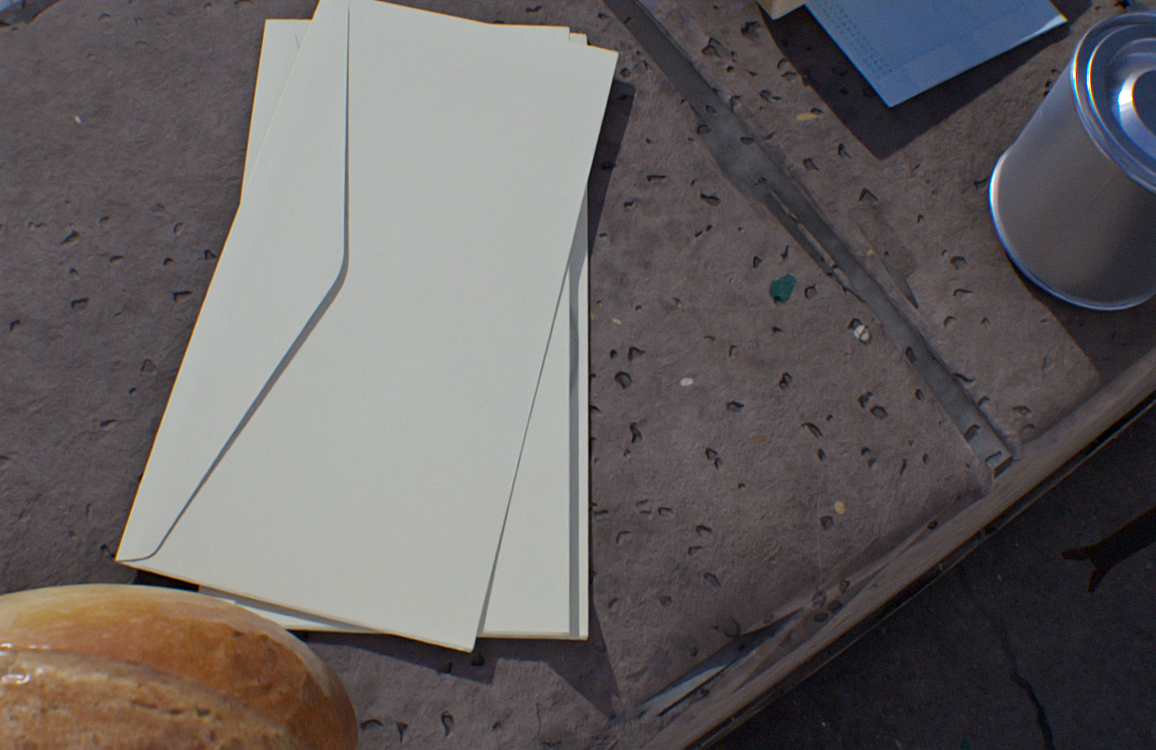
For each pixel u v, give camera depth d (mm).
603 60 470
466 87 461
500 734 381
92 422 406
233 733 310
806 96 480
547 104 460
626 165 461
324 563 391
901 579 651
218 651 319
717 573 409
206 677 312
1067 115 403
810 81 482
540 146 453
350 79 458
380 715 379
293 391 411
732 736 1264
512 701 385
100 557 390
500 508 402
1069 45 504
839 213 465
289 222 433
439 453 407
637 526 409
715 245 452
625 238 449
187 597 335
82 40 463
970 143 479
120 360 415
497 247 436
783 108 478
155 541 388
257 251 428
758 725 1271
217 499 395
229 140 450
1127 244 413
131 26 467
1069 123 403
